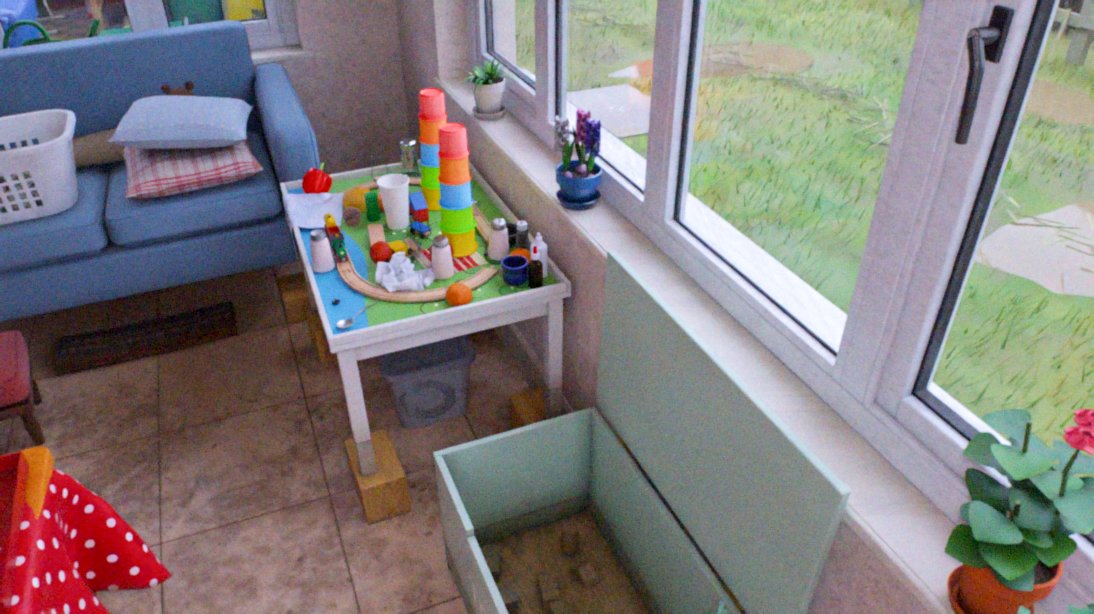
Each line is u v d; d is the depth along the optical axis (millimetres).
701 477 1439
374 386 2544
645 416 1613
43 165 2252
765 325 1445
